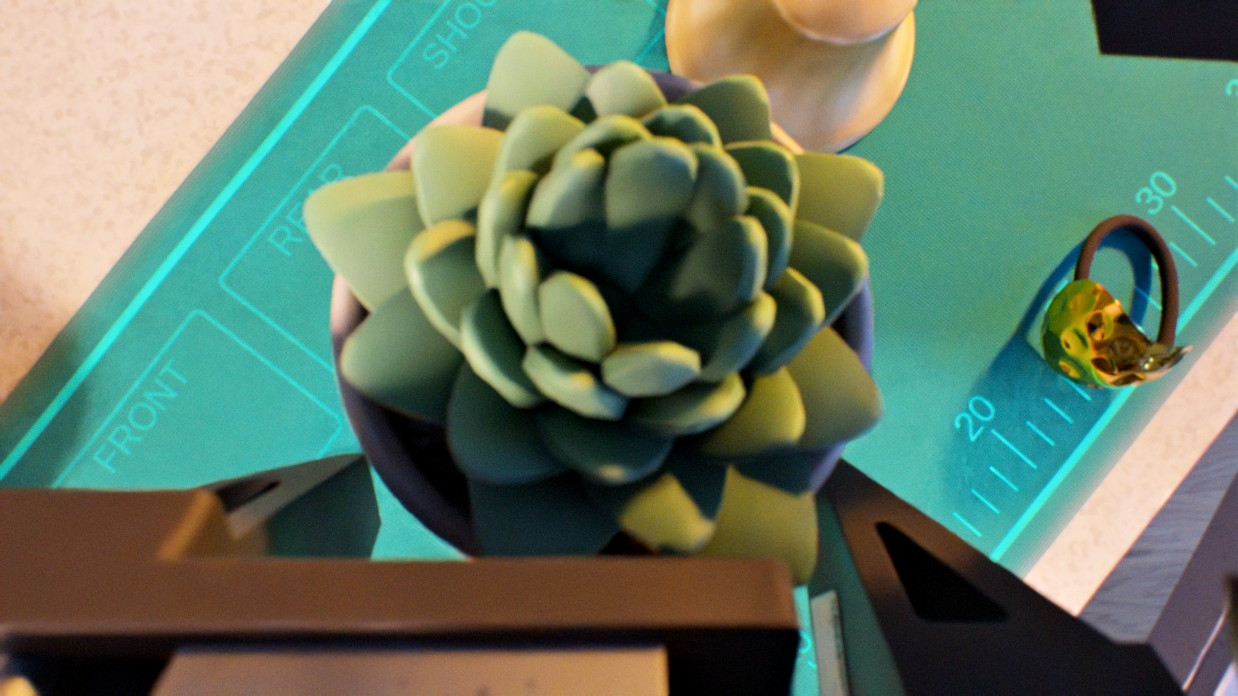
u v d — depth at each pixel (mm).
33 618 60
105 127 233
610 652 60
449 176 95
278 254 234
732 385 86
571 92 104
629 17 239
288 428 234
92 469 231
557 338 80
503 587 63
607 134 81
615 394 82
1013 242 247
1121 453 250
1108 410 249
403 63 235
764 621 60
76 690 65
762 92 102
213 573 64
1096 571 252
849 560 100
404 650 60
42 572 63
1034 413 248
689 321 91
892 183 244
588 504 97
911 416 246
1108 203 248
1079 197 248
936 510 246
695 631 60
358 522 114
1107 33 107
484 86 237
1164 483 253
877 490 112
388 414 107
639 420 87
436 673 59
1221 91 250
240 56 235
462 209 97
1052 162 247
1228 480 1201
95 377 231
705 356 84
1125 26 106
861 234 107
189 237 232
